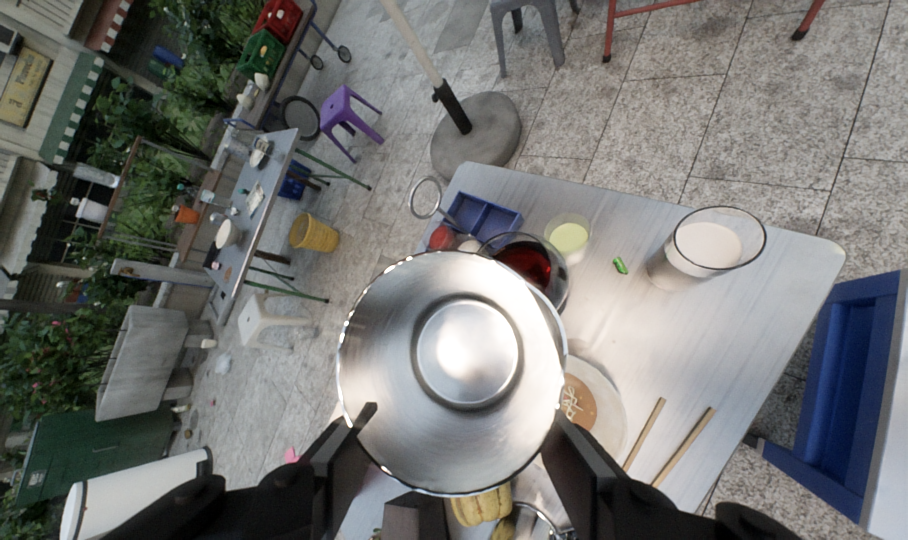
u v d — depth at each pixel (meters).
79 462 1.931
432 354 0.182
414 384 0.161
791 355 0.269
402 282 0.110
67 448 1.851
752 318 0.291
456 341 0.182
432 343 0.185
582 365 0.326
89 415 2.127
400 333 0.152
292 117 1.986
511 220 0.480
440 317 0.189
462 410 0.165
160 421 2.374
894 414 0.310
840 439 0.398
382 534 0.392
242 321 1.512
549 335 0.080
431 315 0.190
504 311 0.175
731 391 0.287
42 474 1.785
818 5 0.605
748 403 0.278
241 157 1.354
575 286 0.401
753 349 0.285
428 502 0.405
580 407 0.348
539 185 0.469
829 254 0.268
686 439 0.296
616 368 0.351
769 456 0.495
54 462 1.817
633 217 0.379
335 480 0.065
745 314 0.295
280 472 0.057
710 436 0.289
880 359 0.341
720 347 0.300
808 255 0.277
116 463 2.130
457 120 1.053
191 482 0.052
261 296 1.529
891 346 0.330
